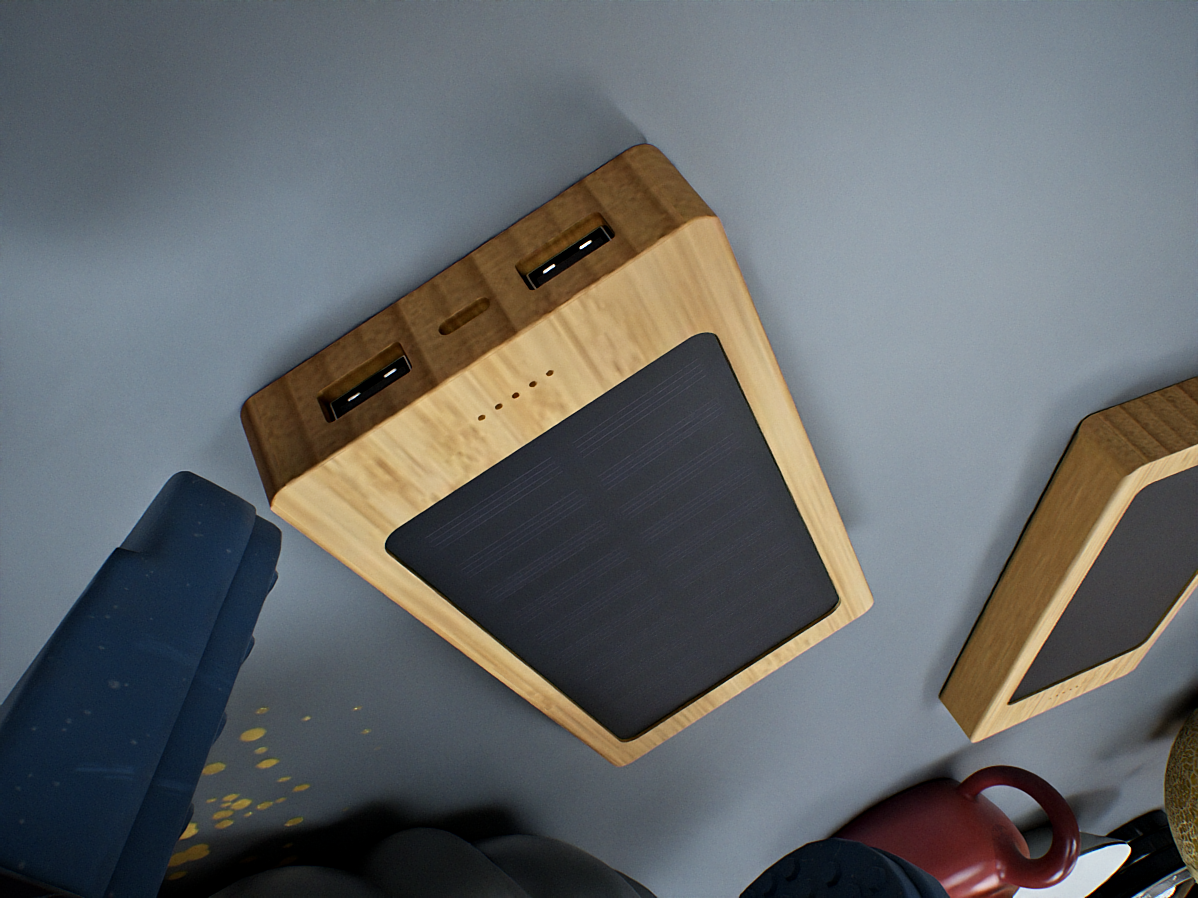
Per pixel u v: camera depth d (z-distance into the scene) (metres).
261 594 0.094
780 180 0.180
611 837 0.353
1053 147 0.205
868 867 0.134
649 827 0.362
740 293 0.165
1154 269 0.252
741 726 0.336
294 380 0.161
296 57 0.131
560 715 0.235
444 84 0.142
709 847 0.403
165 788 0.076
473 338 0.153
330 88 0.135
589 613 0.212
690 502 0.200
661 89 0.157
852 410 0.238
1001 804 0.552
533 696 0.224
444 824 0.293
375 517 0.164
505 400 0.159
